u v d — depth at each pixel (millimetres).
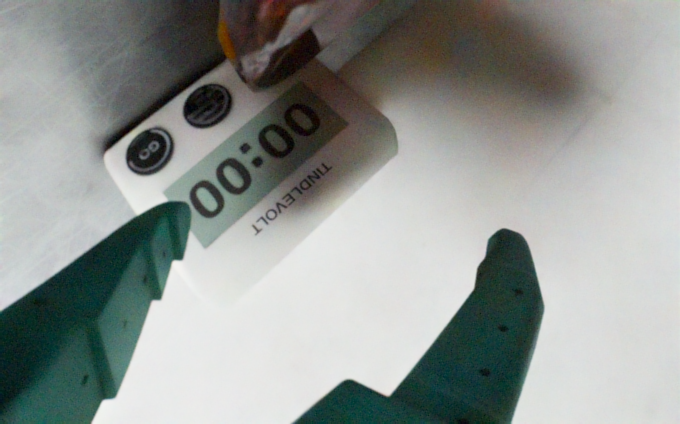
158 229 86
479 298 87
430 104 240
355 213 211
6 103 111
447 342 76
